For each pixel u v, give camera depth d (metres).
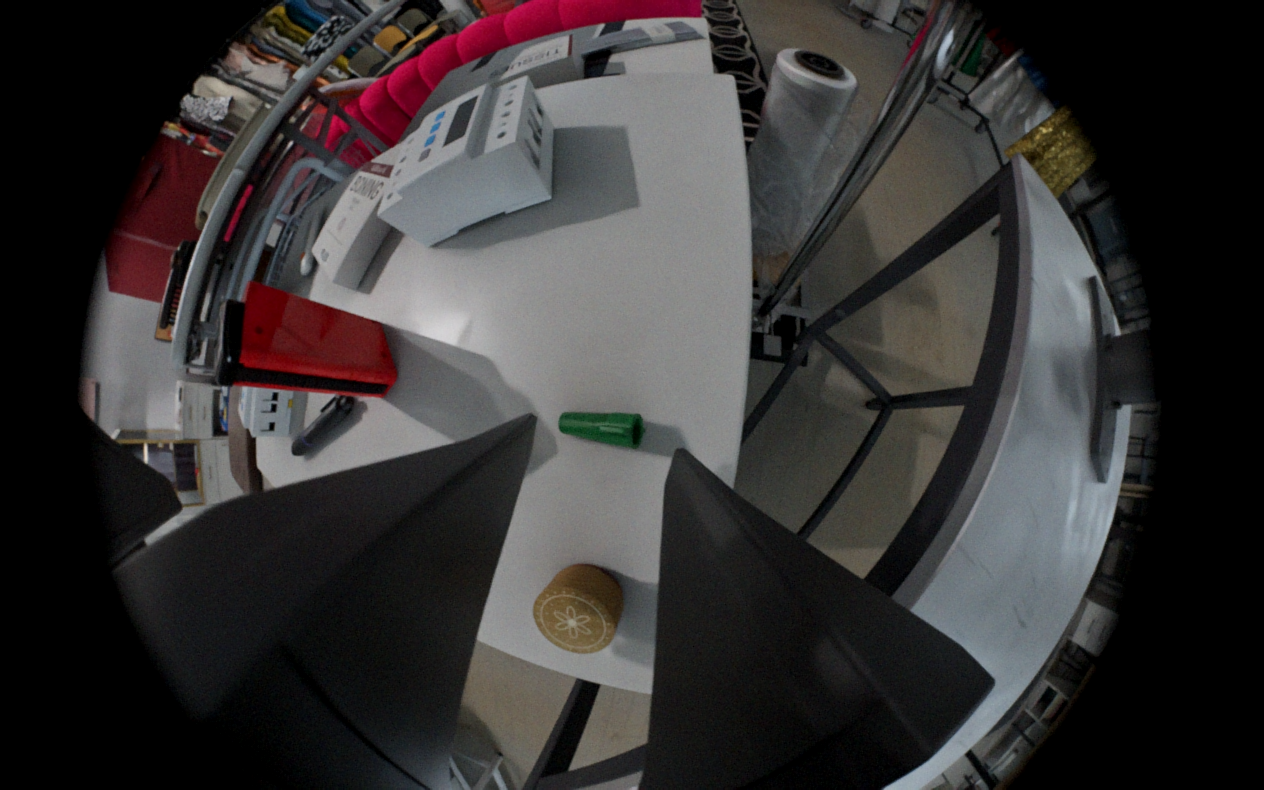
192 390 0.805
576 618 0.099
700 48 0.274
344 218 0.148
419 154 0.096
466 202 0.122
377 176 0.143
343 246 0.143
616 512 0.122
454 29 1.384
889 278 0.347
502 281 0.138
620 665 0.119
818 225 0.350
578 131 0.135
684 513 0.062
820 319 0.635
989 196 0.105
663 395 0.121
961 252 0.660
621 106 0.131
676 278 0.121
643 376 0.122
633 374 0.123
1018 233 0.068
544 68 0.253
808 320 0.823
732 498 0.051
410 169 0.096
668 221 0.123
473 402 0.138
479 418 0.137
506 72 0.257
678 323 0.120
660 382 0.121
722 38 0.890
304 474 0.179
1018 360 0.069
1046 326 0.055
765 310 0.720
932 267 0.707
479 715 1.015
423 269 0.151
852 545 0.759
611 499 0.123
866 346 0.778
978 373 0.103
